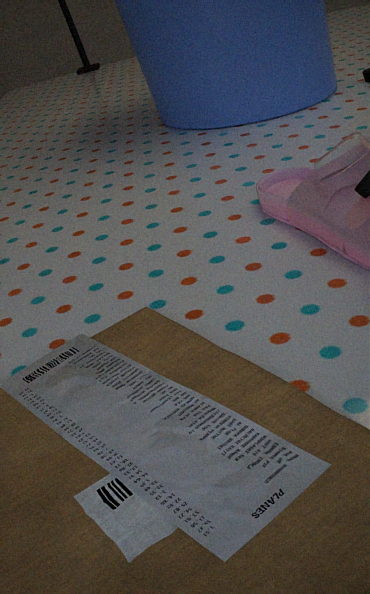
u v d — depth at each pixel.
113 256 0.523
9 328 0.459
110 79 1.339
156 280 0.467
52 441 0.329
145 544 0.255
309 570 0.225
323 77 0.766
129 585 0.238
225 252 0.479
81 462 0.305
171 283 0.457
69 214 0.639
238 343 0.372
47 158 0.863
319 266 0.426
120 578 0.242
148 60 0.766
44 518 0.276
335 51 1.050
